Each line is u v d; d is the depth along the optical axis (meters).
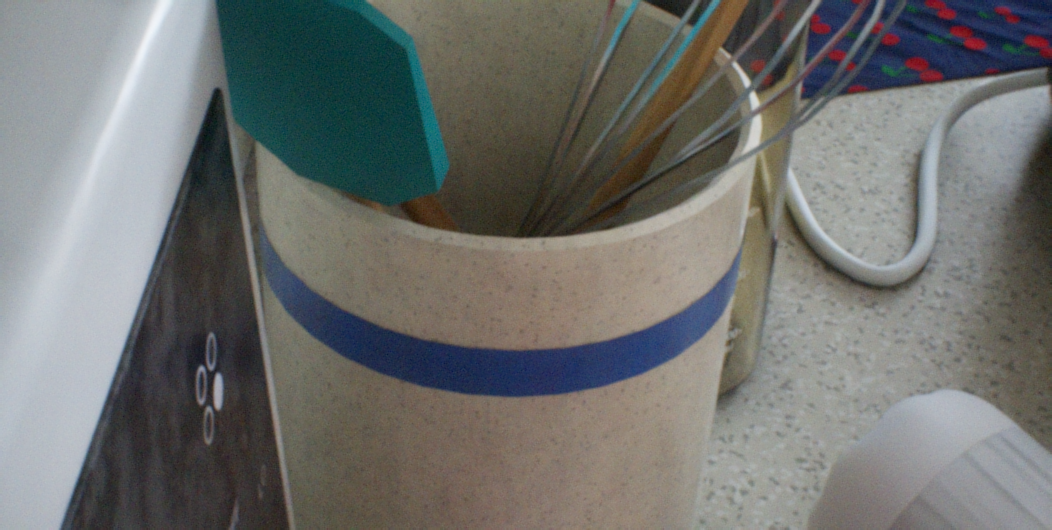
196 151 0.370
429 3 0.557
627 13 0.458
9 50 0.336
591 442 0.501
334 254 0.477
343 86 0.417
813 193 0.775
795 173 0.786
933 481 0.530
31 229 0.296
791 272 0.733
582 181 0.494
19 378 0.274
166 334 0.345
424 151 0.433
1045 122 0.827
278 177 0.484
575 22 0.562
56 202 0.302
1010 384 0.688
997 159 0.802
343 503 0.526
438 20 0.561
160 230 0.347
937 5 0.900
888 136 0.811
